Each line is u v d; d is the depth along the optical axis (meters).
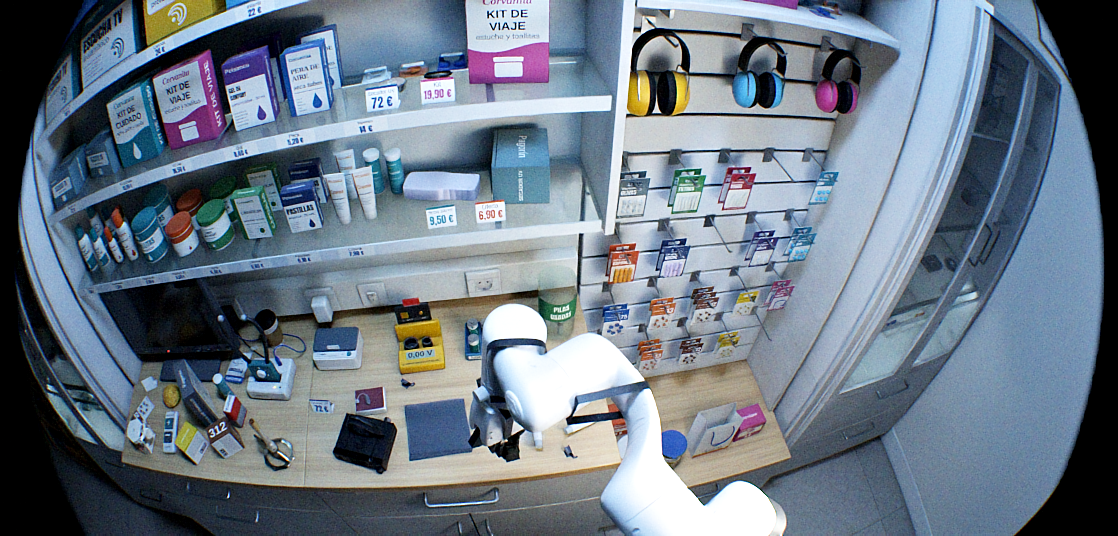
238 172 0.981
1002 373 1.194
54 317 0.660
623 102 0.798
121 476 1.215
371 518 1.152
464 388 1.180
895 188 1.025
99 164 0.671
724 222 1.345
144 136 0.676
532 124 1.064
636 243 1.343
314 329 1.281
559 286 1.347
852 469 1.879
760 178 1.258
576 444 1.084
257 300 1.195
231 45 0.776
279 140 0.724
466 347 1.243
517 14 0.739
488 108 0.770
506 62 0.798
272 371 1.084
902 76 0.862
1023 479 0.912
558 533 1.405
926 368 1.498
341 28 0.830
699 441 1.502
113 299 0.919
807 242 1.303
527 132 1.027
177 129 0.701
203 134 0.724
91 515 1.216
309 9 0.783
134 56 0.514
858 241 1.147
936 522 1.444
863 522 1.678
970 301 1.257
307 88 0.738
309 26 0.807
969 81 0.680
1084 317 0.675
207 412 0.986
